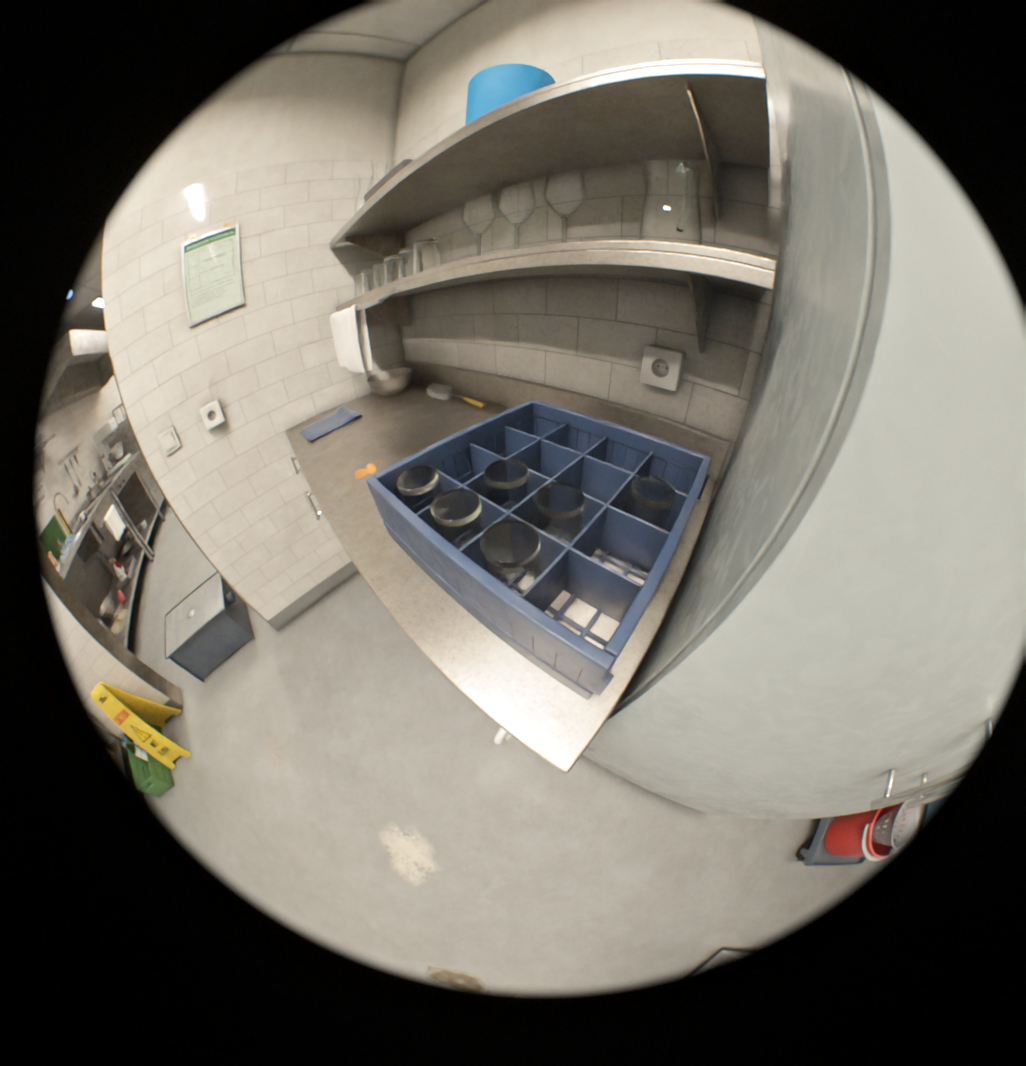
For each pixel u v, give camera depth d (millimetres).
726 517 280
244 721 534
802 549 83
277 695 717
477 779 655
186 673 520
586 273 538
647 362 542
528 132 252
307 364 832
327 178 469
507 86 176
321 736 648
